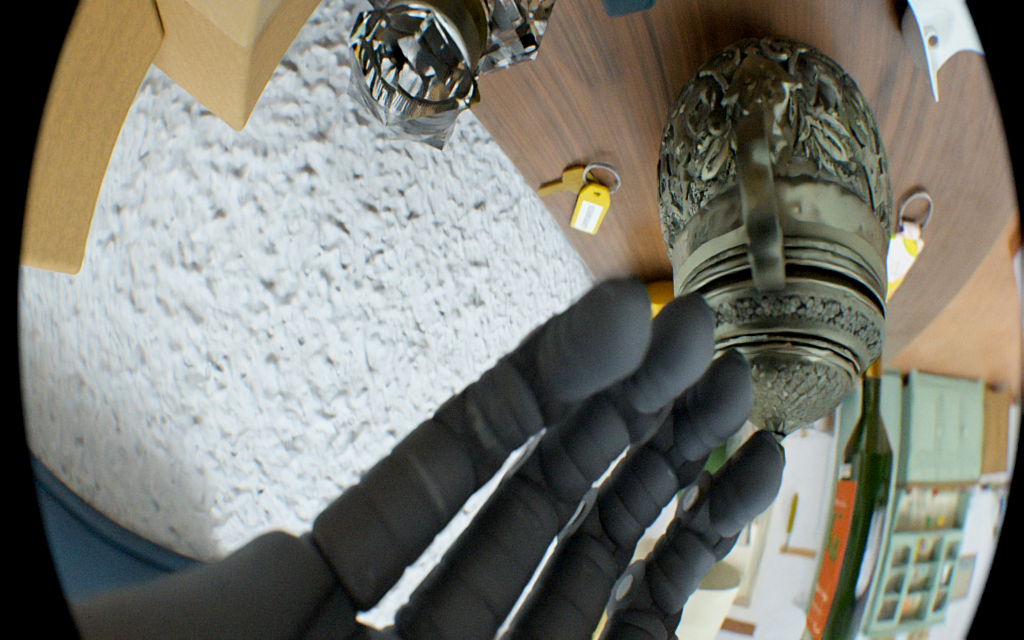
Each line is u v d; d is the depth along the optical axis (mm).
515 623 50
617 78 121
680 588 53
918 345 785
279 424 110
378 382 156
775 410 66
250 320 98
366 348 150
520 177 242
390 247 158
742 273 64
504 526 52
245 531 90
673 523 63
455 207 192
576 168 182
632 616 54
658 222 200
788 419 65
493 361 231
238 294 93
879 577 818
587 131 157
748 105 57
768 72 51
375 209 148
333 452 134
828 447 1729
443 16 61
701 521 55
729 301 67
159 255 56
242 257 93
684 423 59
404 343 169
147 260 51
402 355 168
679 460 61
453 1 62
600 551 60
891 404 1133
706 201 76
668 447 62
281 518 107
